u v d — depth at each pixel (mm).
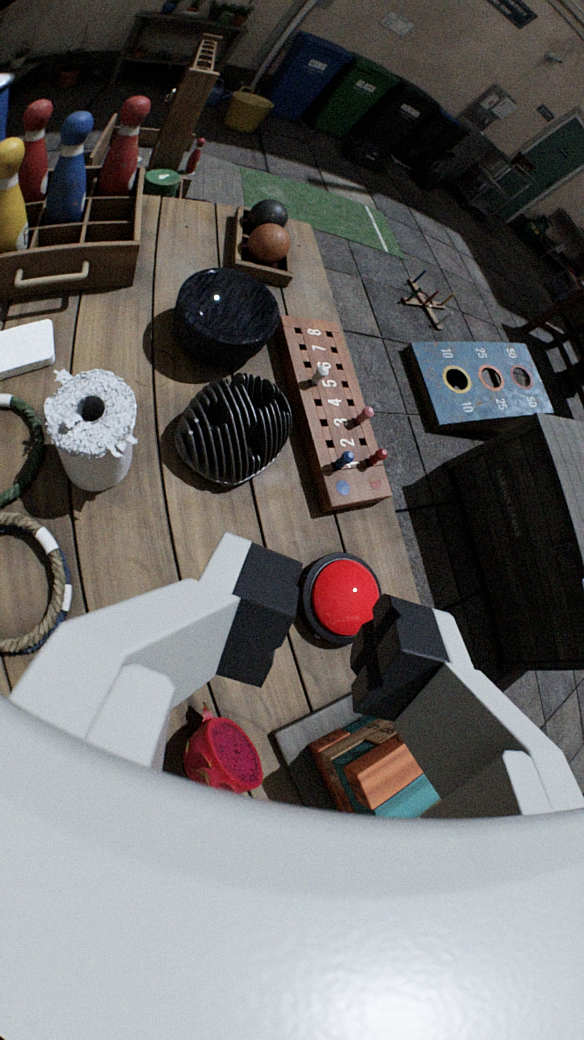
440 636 63
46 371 331
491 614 1820
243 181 1564
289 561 61
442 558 1705
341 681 482
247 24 1026
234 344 425
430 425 1876
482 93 2209
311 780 404
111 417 285
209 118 1537
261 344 464
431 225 2750
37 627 266
